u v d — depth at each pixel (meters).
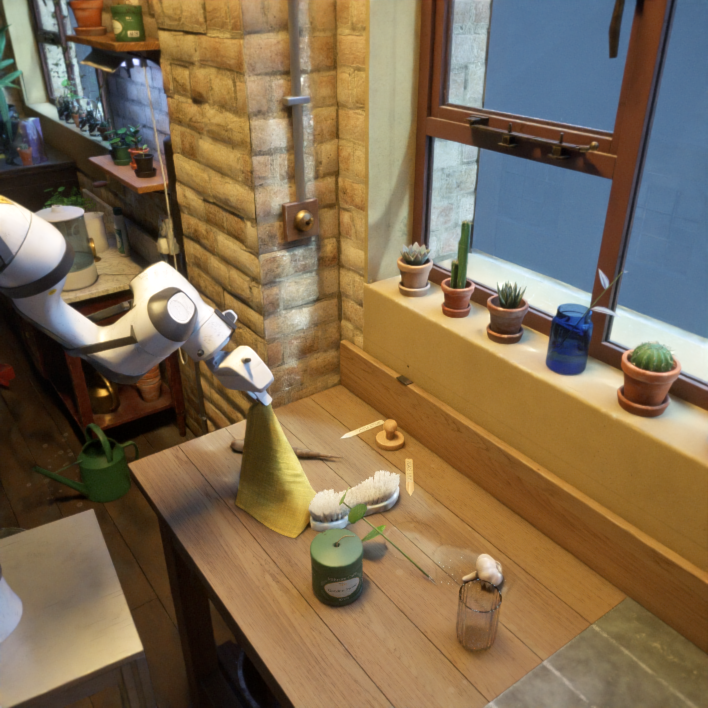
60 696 1.058
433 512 1.370
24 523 2.613
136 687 1.139
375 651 1.087
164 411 3.290
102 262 2.822
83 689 1.076
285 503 1.324
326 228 1.616
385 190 1.524
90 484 2.675
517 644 1.097
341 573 1.126
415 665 1.064
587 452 1.187
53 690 1.044
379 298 1.573
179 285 1.160
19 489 2.789
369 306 1.617
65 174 3.413
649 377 1.071
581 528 1.226
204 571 1.236
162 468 1.498
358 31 1.381
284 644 1.099
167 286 1.137
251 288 1.620
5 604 1.126
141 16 2.027
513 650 1.087
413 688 1.030
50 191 3.403
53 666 1.075
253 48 1.340
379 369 1.626
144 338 1.076
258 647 1.094
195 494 1.422
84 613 1.165
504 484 1.368
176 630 2.179
